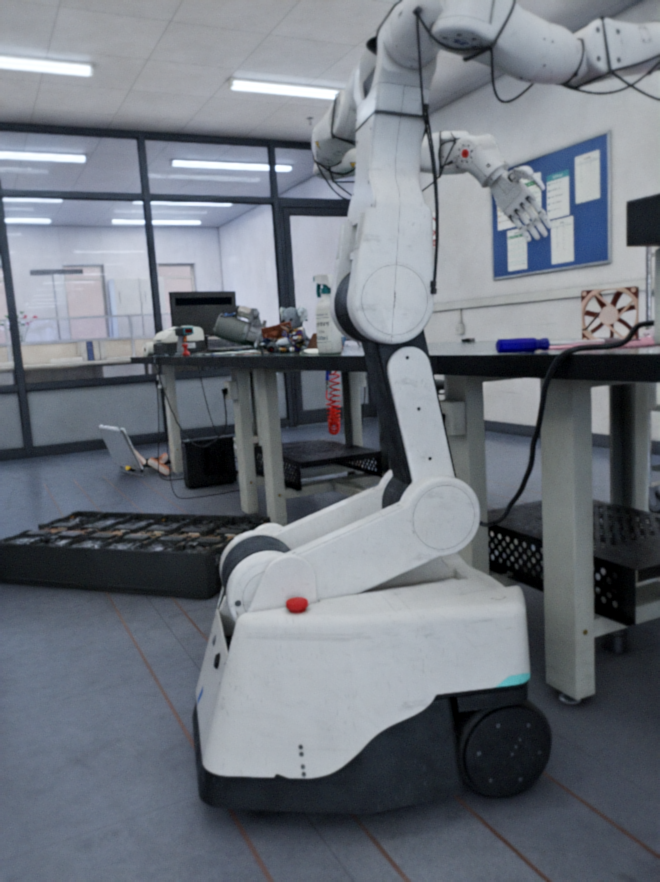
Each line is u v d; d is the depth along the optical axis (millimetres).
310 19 4264
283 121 6228
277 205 6864
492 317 5852
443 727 1264
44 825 1348
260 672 1270
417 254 1324
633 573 1570
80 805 1400
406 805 1246
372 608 1290
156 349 4398
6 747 1624
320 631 1258
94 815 1368
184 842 1278
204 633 2193
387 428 1461
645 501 2182
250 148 7036
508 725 1313
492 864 1181
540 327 5375
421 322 1342
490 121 5601
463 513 1409
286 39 4528
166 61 4761
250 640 1277
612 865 1164
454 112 5980
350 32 4482
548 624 1677
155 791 1430
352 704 1240
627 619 1600
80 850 1274
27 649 2155
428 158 1783
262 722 1263
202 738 1367
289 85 5308
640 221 1126
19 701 1835
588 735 1531
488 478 4176
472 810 1316
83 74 4758
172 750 1570
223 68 4943
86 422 6341
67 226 10699
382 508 1530
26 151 6658
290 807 1251
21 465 5746
